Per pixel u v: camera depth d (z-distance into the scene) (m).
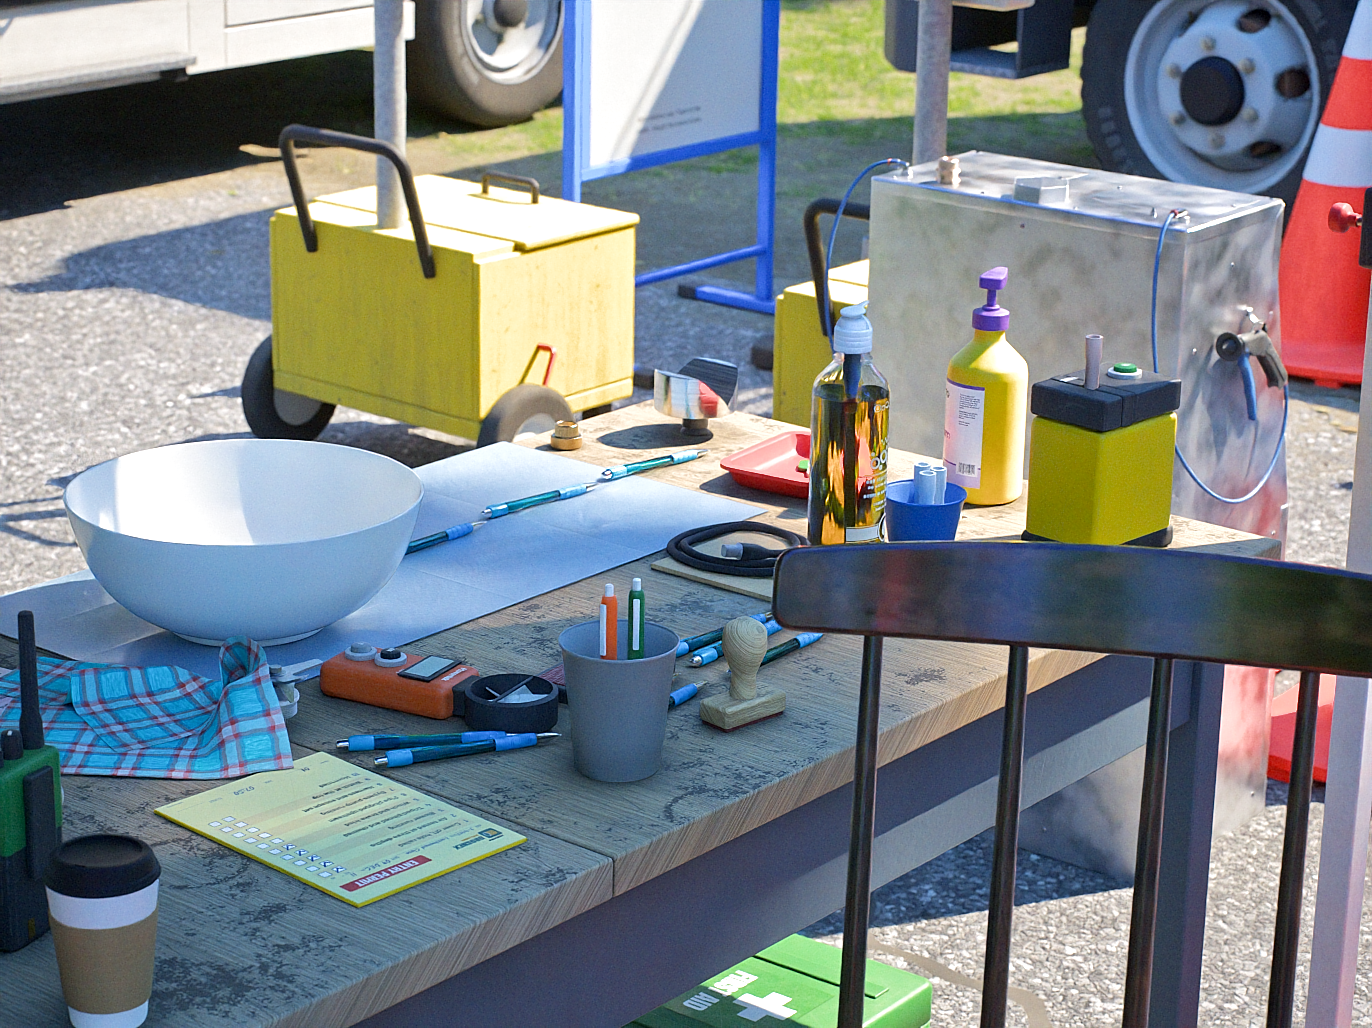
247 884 1.956
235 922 1.902
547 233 5.169
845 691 2.302
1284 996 1.768
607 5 5.957
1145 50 7.193
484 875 1.976
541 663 2.348
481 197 5.439
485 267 5.047
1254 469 3.800
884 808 2.329
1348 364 6.059
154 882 1.739
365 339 5.245
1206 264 3.590
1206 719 2.695
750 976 2.870
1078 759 2.550
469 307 5.069
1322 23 6.831
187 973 1.834
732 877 2.188
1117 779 3.780
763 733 2.218
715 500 2.746
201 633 2.325
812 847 2.262
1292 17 6.895
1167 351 3.594
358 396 5.289
